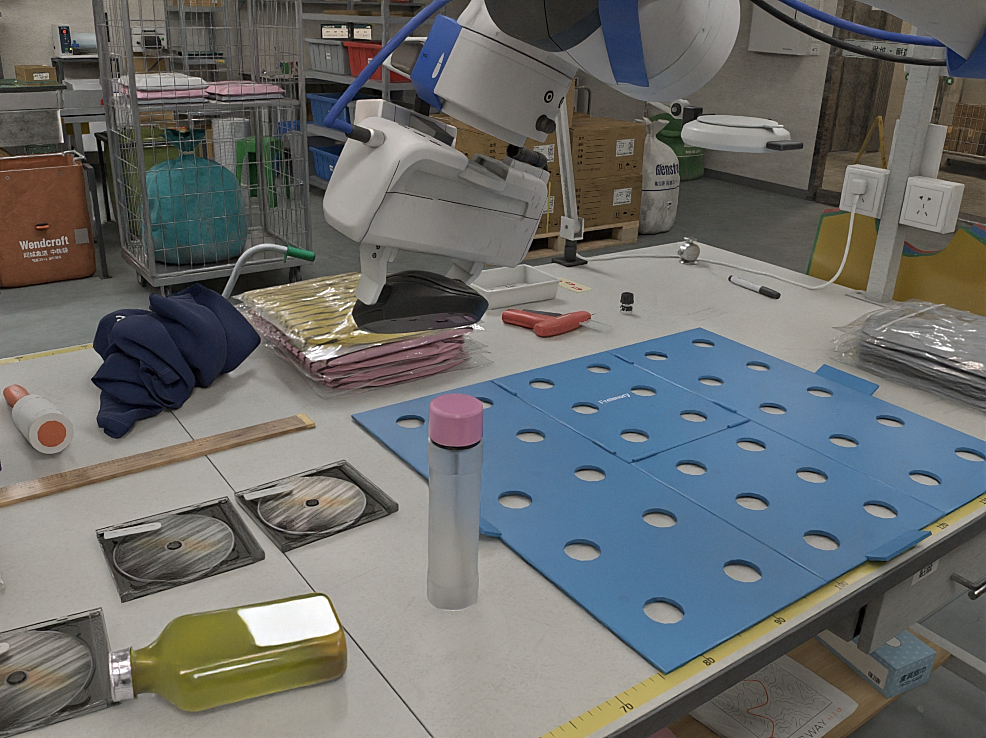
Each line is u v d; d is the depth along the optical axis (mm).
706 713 1544
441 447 751
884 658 1604
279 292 1456
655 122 5606
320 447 1104
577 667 748
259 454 1082
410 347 1305
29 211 4244
